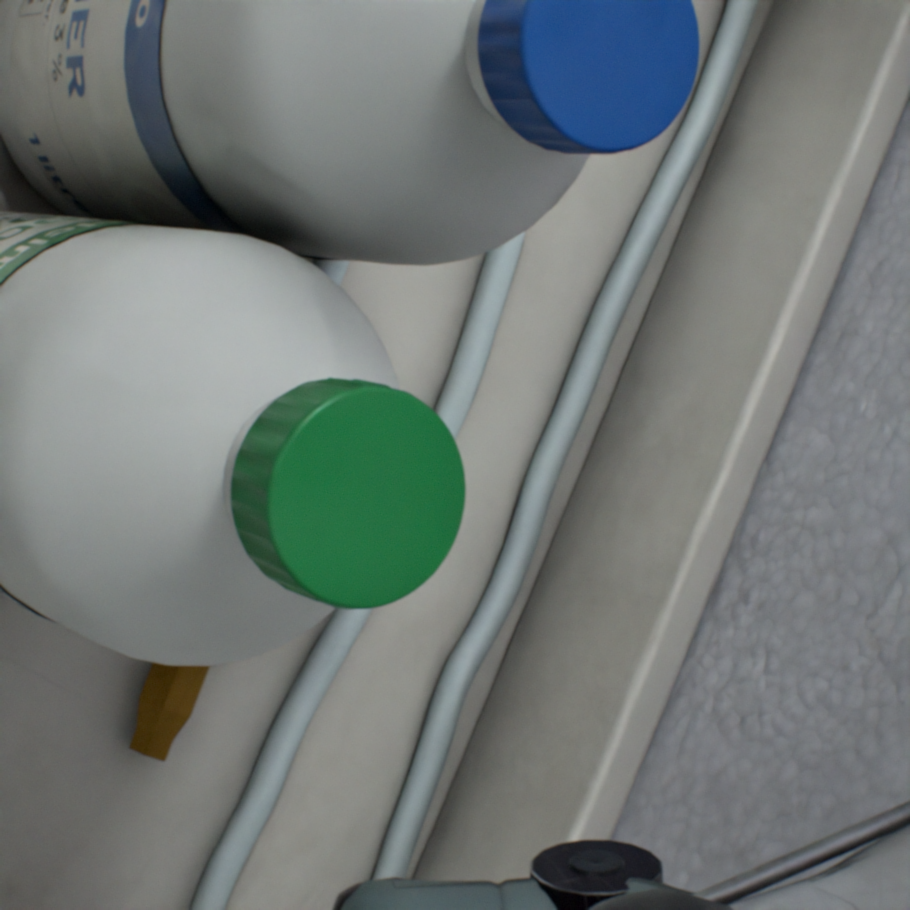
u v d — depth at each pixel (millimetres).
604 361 687
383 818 677
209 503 418
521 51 409
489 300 664
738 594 640
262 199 475
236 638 451
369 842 676
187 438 420
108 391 428
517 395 683
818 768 587
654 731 641
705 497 642
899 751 567
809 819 583
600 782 633
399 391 404
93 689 624
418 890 237
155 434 423
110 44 509
